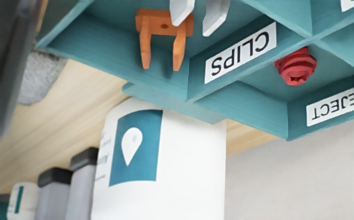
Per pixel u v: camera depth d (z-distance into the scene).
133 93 0.196
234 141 0.314
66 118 0.281
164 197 0.221
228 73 0.185
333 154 0.311
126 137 0.237
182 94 0.201
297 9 0.157
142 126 0.235
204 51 0.204
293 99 0.249
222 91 0.219
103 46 0.180
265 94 0.240
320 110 0.231
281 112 0.244
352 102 0.218
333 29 0.153
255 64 0.175
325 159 0.314
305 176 0.322
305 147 0.331
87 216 0.303
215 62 0.193
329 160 0.311
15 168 0.372
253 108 0.230
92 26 0.180
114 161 0.237
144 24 0.175
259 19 0.183
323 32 0.155
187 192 0.230
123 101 0.260
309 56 0.201
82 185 0.314
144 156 0.227
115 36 0.186
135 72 0.187
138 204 0.217
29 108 0.269
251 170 0.365
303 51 0.200
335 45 0.166
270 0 0.147
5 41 0.064
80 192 0.312
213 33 0.194
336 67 0.219
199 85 0.197
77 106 0.266
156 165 0.226
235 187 0.372
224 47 0.194
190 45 0.202
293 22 0.152
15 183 0.412
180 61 0.180
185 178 0.232
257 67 0.175
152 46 0.198
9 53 0.070
